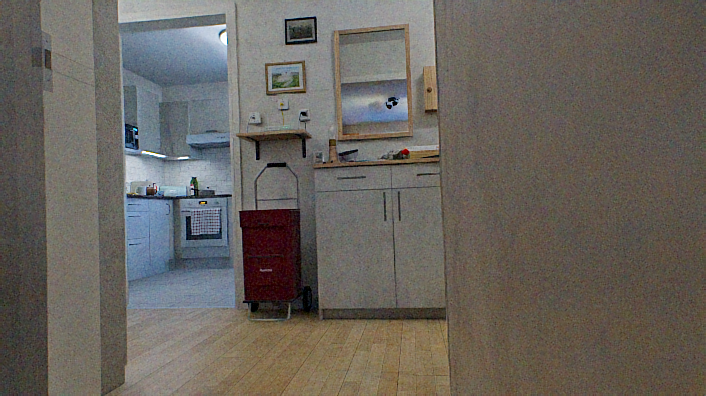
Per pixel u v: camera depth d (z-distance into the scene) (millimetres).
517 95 237
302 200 3049
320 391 1609
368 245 2621
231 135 3113
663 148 104
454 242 640
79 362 1107
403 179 2602
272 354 2056
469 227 461
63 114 1087
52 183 1045
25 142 1034
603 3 132
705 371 92
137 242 4808
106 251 1698
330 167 2680
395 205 2605
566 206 169
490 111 317
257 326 2584
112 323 1717
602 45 133
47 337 1017
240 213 2714
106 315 1686
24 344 1024
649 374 114
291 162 3065
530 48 209
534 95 206
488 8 311
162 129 5893
